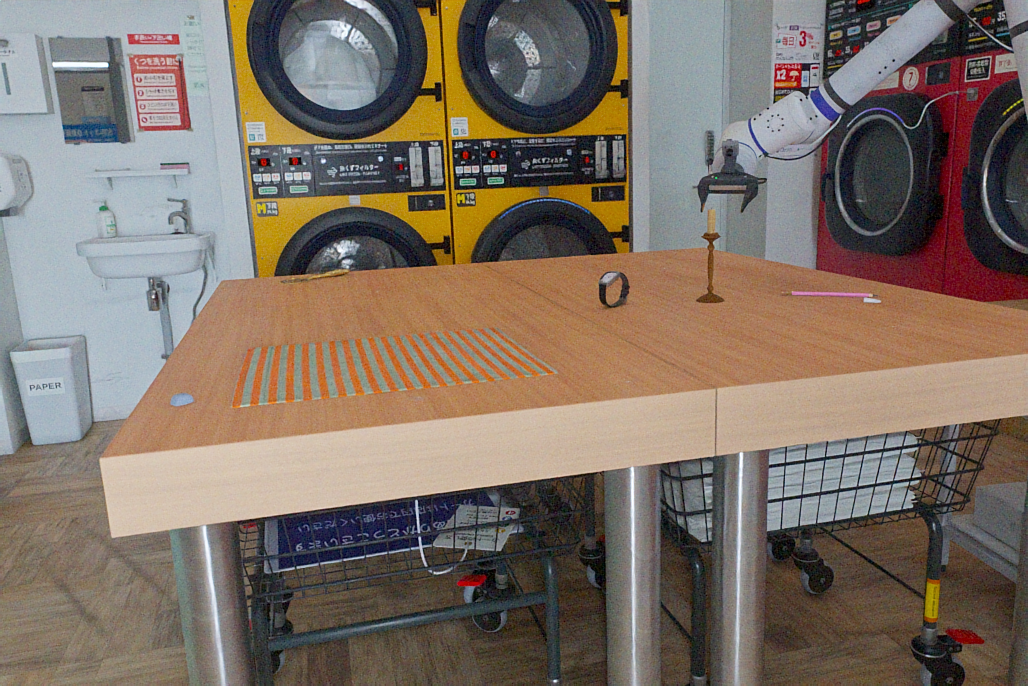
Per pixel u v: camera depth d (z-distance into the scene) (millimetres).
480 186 3607
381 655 1879
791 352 1273
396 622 1412
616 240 3824
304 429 989
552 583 1474
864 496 1550
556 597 1482
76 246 3285
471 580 1933
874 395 1162
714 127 4552
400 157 3496
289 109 3301
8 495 2914
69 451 3350
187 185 3635
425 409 1050
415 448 1007
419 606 2079
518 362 1265
